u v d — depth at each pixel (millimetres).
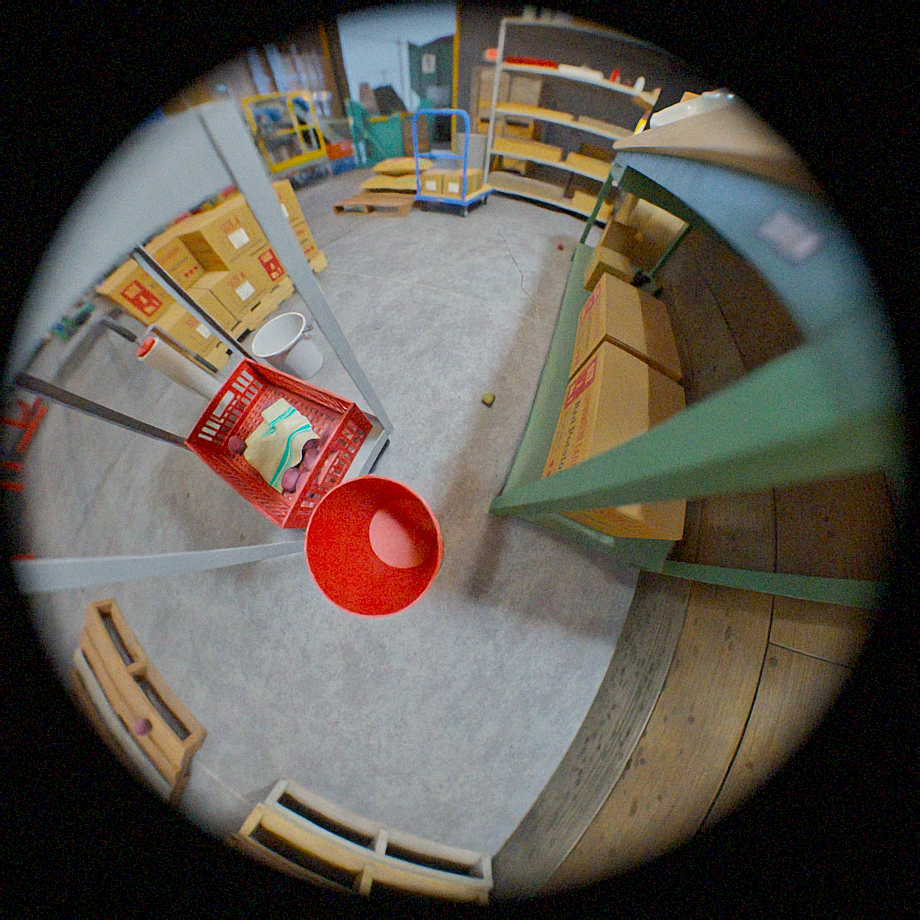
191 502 717
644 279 1049
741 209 66
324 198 2047
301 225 936
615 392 470
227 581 630
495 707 545
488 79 1414
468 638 634
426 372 961
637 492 160
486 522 767
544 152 1338
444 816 356
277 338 831
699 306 752
